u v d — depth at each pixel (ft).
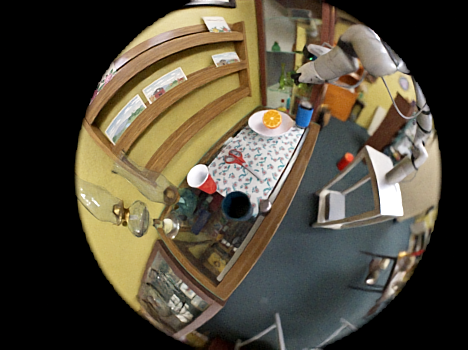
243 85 1.422
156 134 0.803
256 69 1.525
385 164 1.227
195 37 0.323
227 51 0.841
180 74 0.588
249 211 0.831
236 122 1.994
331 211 2.914
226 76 1.164
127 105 0.307
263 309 2.029
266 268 3.041
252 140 1.659
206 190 1.128
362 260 2.398
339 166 4.685
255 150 1.557
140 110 0.448
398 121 1.568
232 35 0.551
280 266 3.043
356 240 3.002
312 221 3.761
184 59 0.534
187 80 0.653
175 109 0.867
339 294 1.801
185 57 0.523
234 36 0.579
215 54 0.763
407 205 1.676
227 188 1.302
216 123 1.571
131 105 0.345
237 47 0.838
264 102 2.275
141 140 0.655
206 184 1.037
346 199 3.998
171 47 0.253
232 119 1.849
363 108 5.043
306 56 0.565
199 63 0.714
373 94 3.765
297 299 2.170
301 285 2.517
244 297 2.390
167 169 1.130
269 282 2.734
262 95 2.127
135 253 0.658
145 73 0.297
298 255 3.186
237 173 1.393
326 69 0.460
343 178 4.510
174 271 0.857
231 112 1.726
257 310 2.005
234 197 1.013
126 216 0.422
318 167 4.894
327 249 3.119
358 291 1.451
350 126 6.608
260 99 2.252
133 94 0.326
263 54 1.226
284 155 1.488
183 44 0.311
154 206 1.063
